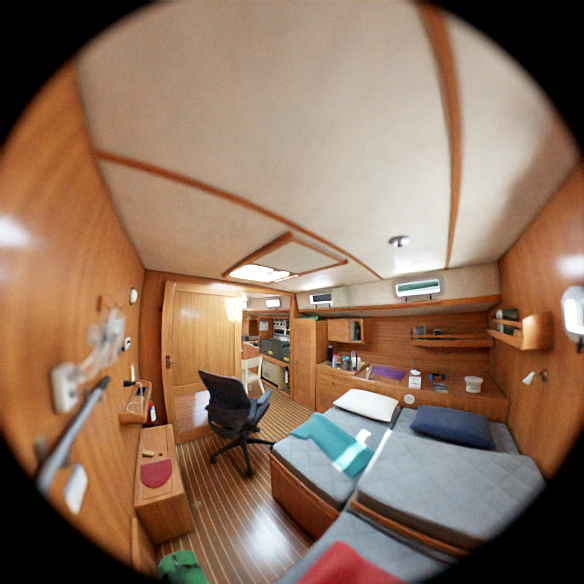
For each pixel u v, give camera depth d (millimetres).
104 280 462
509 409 485
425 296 1282
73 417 187
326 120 245
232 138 284
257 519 516
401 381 1345
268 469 978
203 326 1567
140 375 1104
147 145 245
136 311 1079
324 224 693
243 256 1099
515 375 512
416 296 1336
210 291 1665
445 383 1083
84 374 199
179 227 658
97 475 176
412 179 373
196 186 418
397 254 975
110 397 451
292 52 119
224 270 1447
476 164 245
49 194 120
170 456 661
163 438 804
